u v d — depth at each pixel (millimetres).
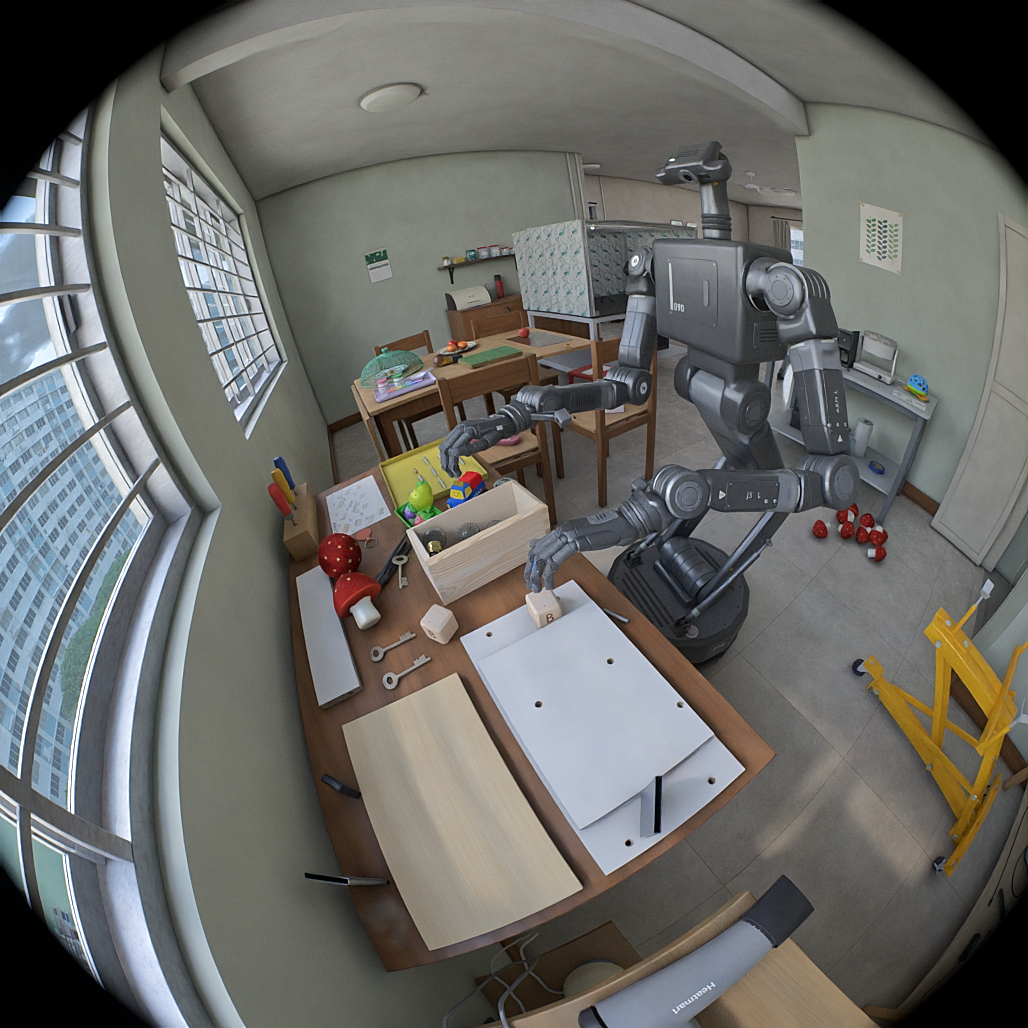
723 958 150
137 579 378
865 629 1150
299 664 613
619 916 669
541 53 749
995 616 641
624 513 499
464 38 554
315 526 915
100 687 222
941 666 610
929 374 1182
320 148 1395
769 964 145
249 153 993
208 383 661
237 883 183
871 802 666
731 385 690
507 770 434
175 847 153
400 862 343
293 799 385
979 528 1062
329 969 175
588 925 663
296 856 301
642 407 1847
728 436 863
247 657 484
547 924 681
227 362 1120
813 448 503
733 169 2716
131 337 335
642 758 405
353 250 2594
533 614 581
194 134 371
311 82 582
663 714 444
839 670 1069
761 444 793
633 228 2945
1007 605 563
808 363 444
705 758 399
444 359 1868
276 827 308
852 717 919
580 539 486
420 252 2901
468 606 673
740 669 1195
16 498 117
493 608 662
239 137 759
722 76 562
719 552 1307
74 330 221
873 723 867
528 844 356
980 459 957
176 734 246
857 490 465
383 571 751
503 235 3132
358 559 761
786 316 445
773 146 1596
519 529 680
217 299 942
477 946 263
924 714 784
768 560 1540
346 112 1027
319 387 3211
